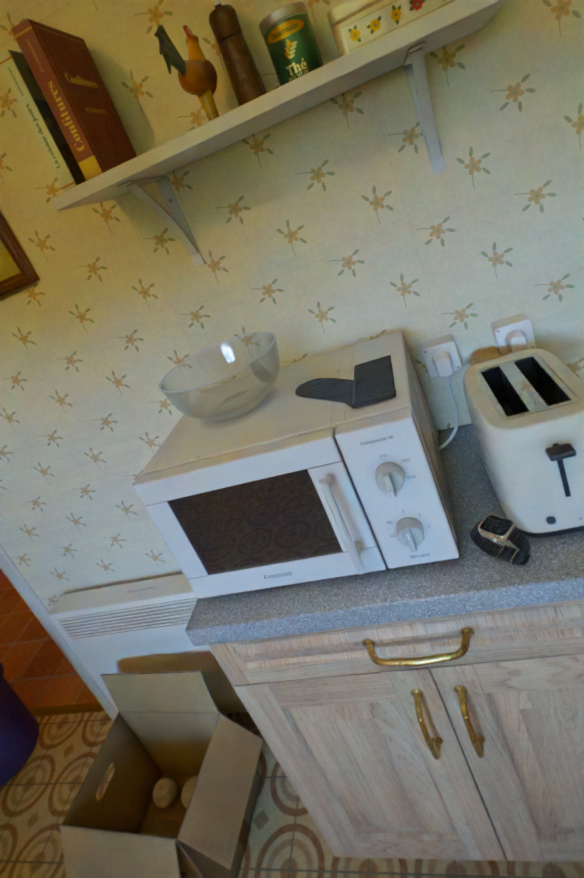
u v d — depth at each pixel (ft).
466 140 2.868
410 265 3.205
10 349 4.023
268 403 2.944
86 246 3.547
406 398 2.355
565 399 2.399
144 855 3.656
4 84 3.197
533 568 2.309
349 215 3.147
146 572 4.794
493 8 2.189
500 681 2.653
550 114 2.747
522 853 3.238
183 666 4.759
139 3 2.881
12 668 7.397
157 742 4.822
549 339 3.238
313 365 3.234
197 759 4.778
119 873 3.729
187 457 2.691
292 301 3.441
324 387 2.822
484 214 3.008
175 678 4.378
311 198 3.146
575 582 2.194
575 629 2.448
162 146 2.543
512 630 2.518
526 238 3.020
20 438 4.388
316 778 3.306
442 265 3.170
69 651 5.458
